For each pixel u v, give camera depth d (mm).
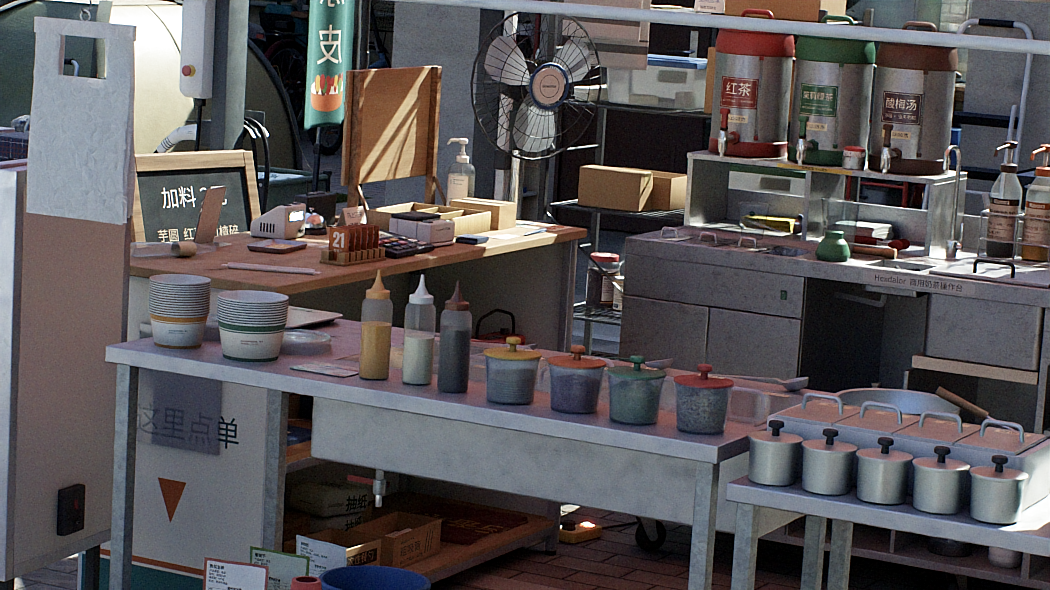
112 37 4814
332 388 4708
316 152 10737
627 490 4637
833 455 4277
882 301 6675
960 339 6485
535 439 4717
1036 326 6388
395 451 4865
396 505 7009
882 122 6926
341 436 4919
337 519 6554
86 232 5437
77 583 5928
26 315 5256
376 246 6020
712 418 4439
